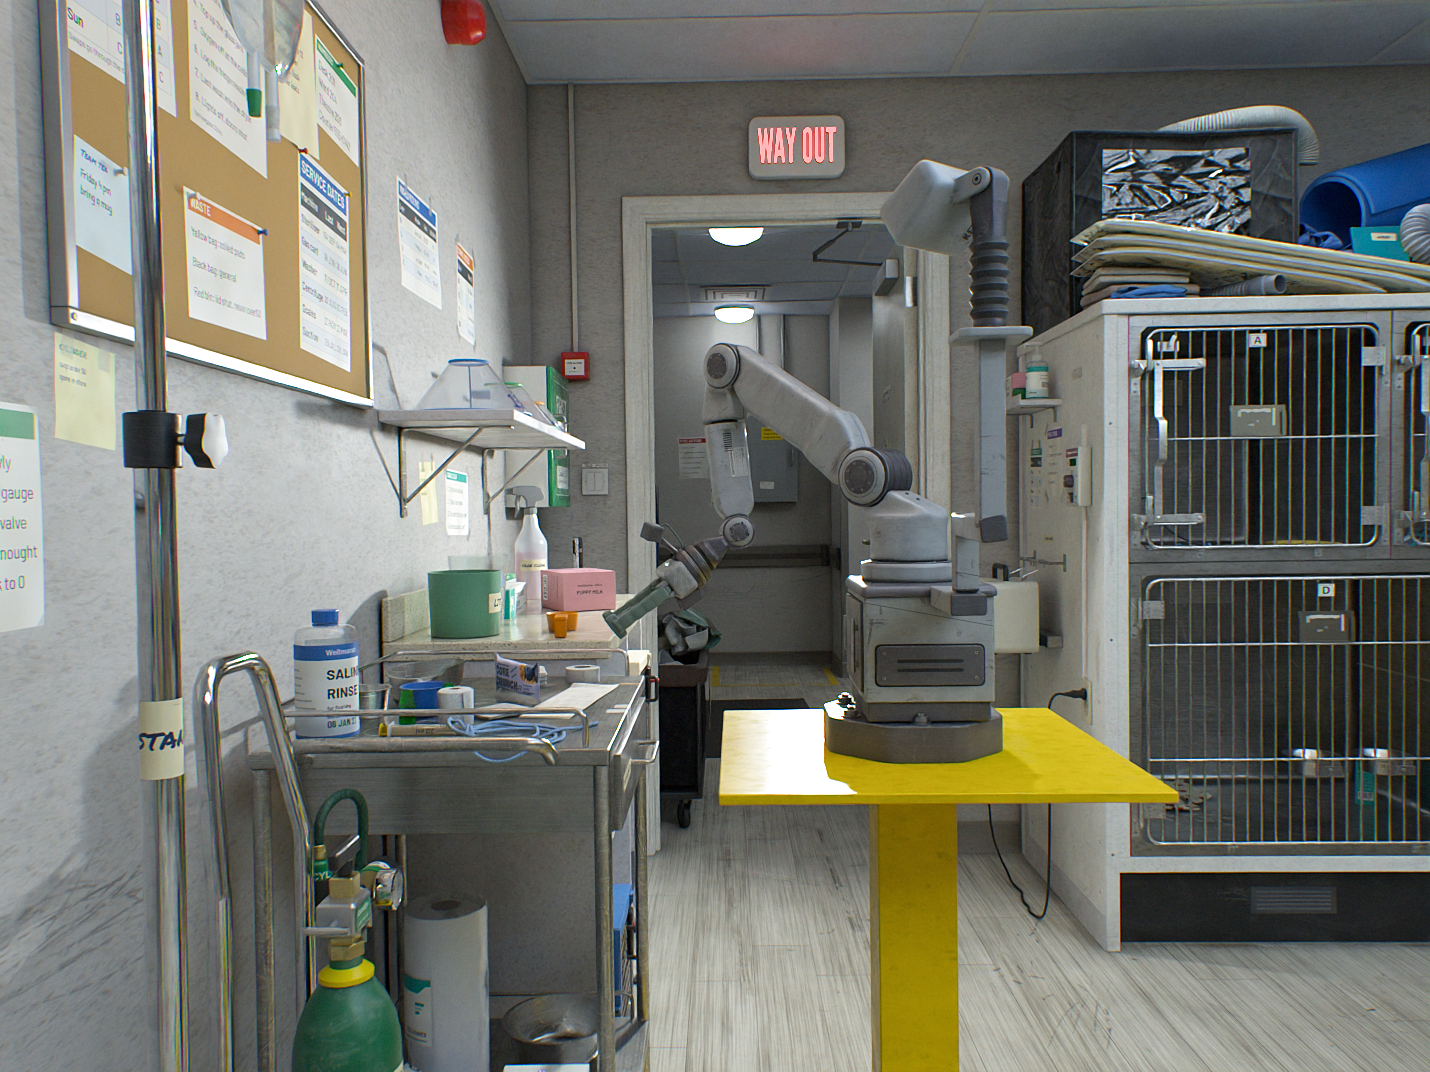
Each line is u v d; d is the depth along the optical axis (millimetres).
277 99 817
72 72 1052
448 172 2528
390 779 1406
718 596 7971
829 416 1470
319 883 1219
